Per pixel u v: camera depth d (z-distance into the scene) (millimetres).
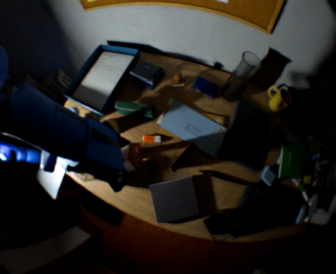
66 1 408
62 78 916
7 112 81
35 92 120
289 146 302
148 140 441
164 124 453
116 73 574
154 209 348
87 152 173
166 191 365
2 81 92
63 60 894
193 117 446
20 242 399
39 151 627
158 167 414
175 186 366
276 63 311
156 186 376
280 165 297
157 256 742
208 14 316
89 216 998
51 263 254
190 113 453
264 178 300
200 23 363
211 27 357
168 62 559
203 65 551
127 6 399
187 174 388
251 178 331
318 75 171
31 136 112
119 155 245
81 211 1027
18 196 1157
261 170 330
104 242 866
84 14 486
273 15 172
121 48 591
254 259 396
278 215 212
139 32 519
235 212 289
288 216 185
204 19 341
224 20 306
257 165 334
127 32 541
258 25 236
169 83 519
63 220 992
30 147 687
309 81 231
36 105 115
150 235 860
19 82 818
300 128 221
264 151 351
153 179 402
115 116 508
